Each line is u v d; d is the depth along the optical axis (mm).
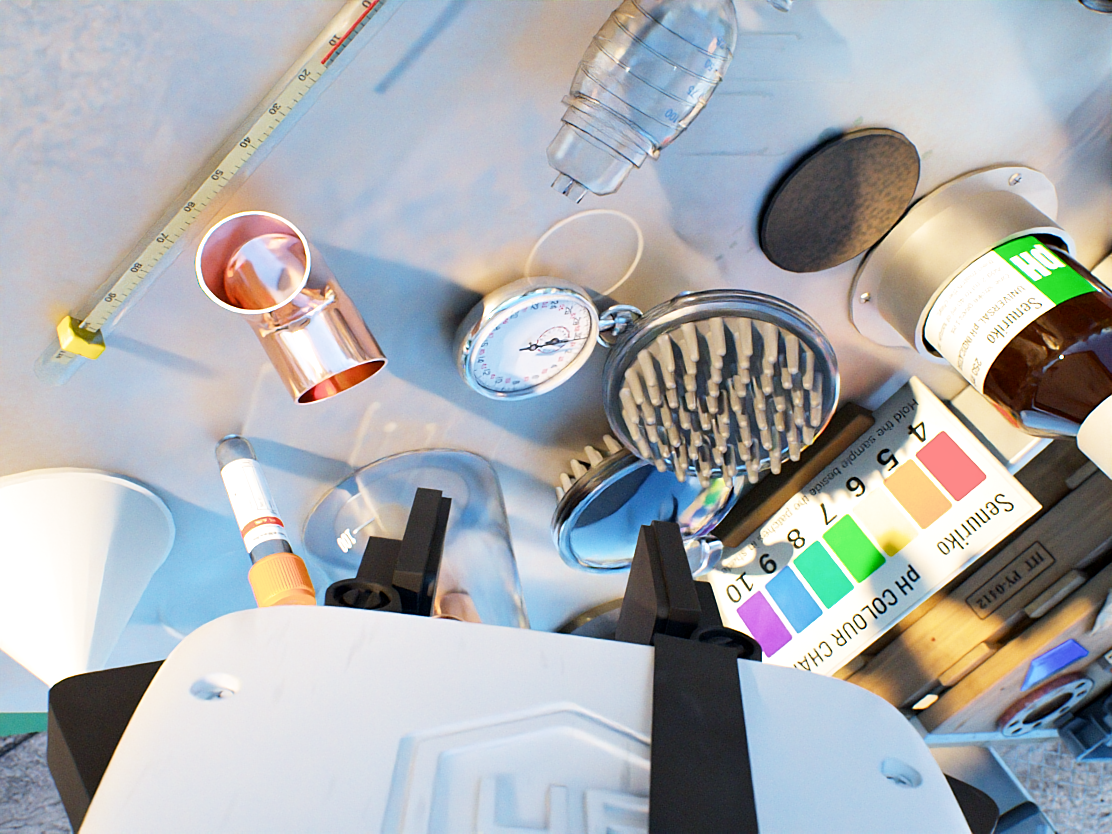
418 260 375
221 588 460
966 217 456
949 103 421
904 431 536
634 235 406
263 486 381
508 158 359
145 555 398
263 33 297
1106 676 2004
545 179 371
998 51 411
